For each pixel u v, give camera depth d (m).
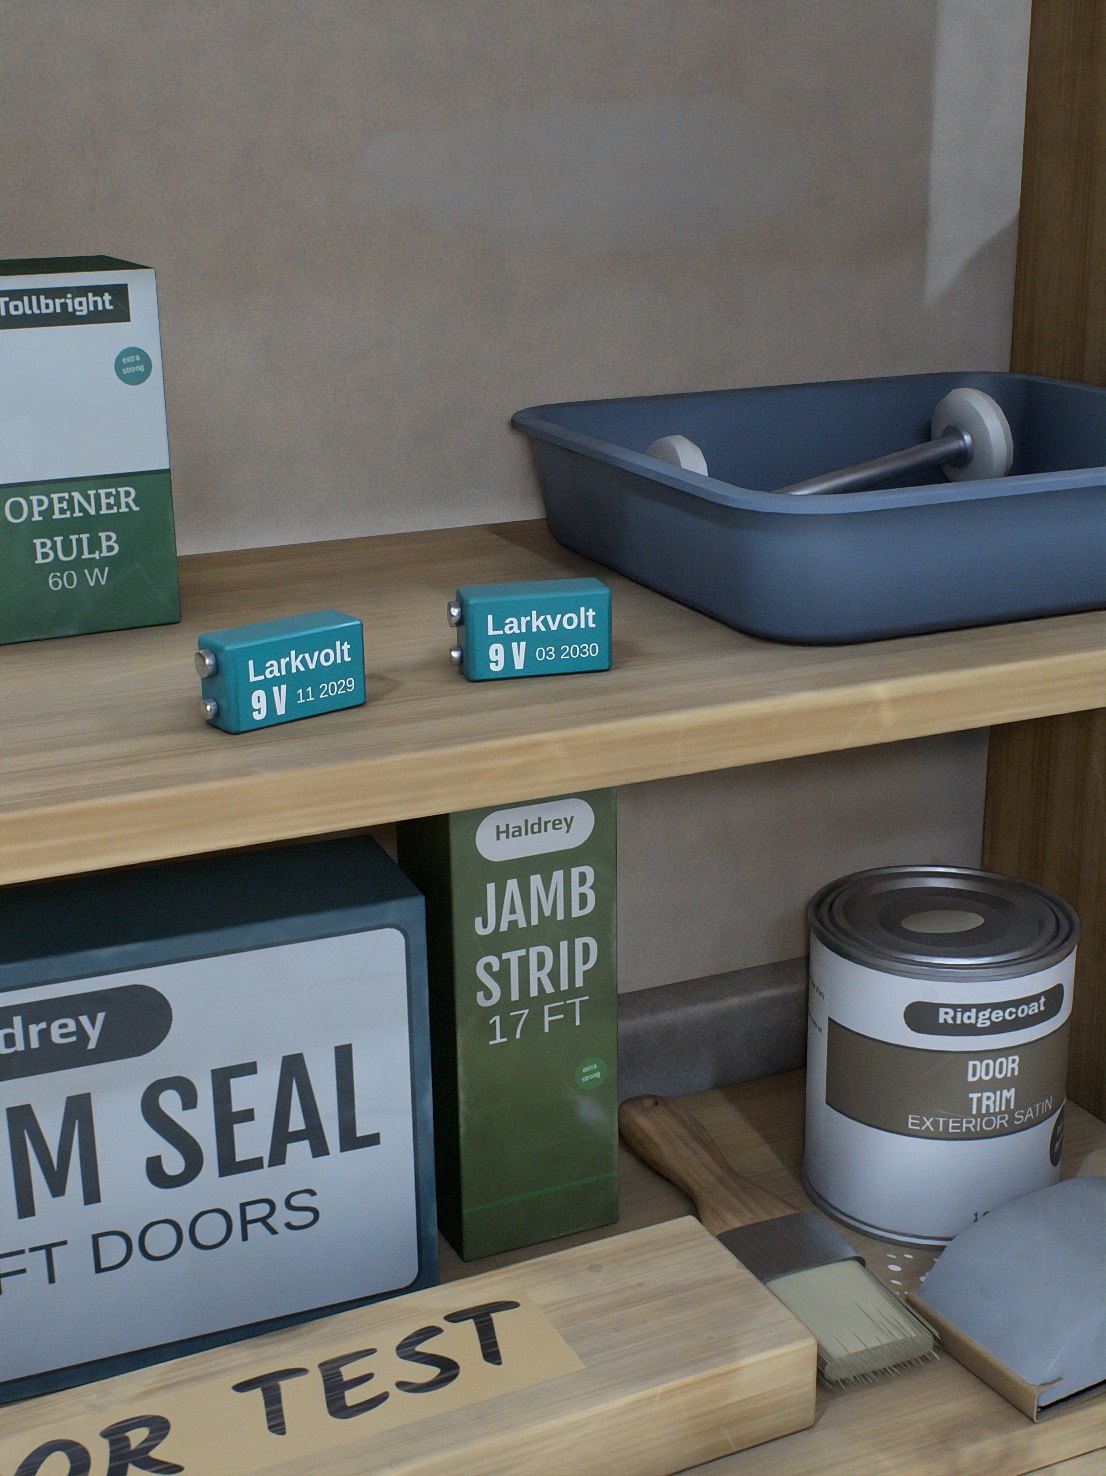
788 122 0.837
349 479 0.803
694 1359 0.661
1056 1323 0.691
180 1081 0.694
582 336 0.827
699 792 0.914
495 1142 0.775
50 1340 0.704
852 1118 0.791
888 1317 0.722
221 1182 0.711
